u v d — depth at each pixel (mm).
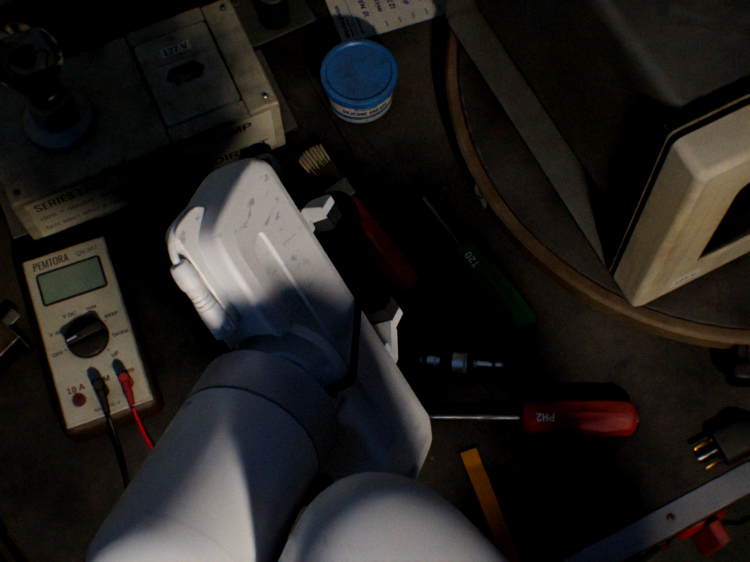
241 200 581
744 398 1042
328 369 597
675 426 1034
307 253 617
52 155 1051
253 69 1082
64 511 1014
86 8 1143
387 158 1141
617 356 1059
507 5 1014
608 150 951
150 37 1098
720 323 1021
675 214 844
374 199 1124
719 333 1022
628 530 999
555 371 1055
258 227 588
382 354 654
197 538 479
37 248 1111
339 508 458
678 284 1003
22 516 1013
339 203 1068
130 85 1078
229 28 1100
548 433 1022
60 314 1043
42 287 1053
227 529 489
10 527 1009
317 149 1127
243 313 579
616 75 876
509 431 1034
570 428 1010
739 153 791
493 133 1097
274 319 581
